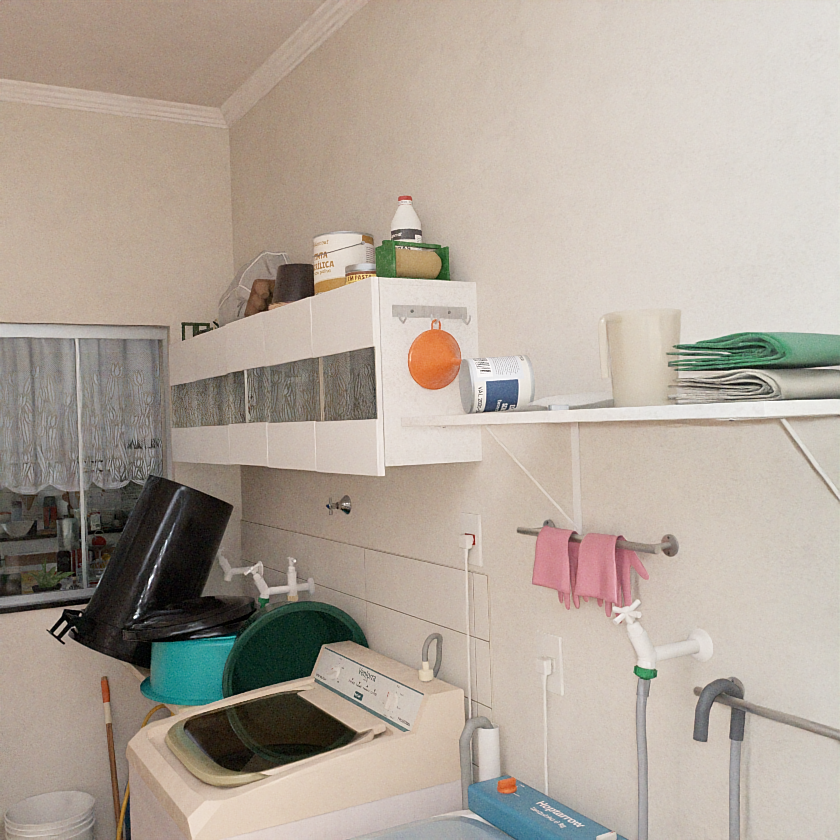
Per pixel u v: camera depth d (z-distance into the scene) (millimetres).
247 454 2896
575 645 1972
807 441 1460
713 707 1644
